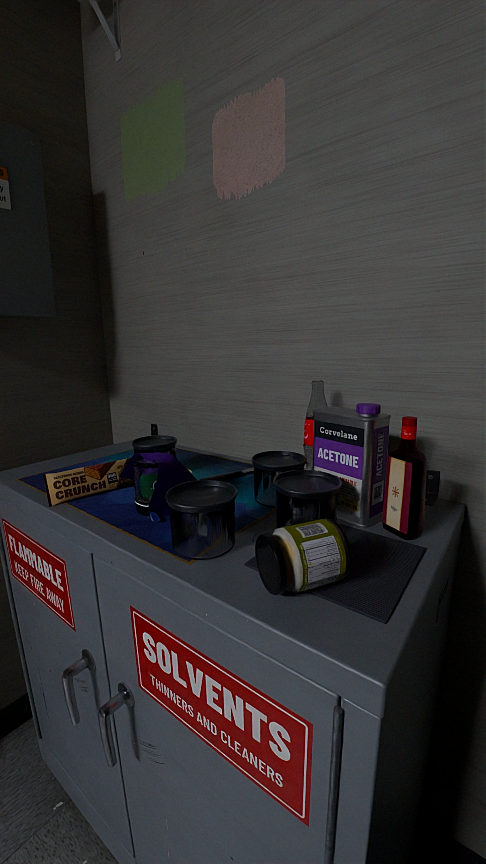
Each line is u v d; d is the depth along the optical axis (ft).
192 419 3.454
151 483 1.994
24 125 3.217
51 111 3.378
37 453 3.668
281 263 2.613
